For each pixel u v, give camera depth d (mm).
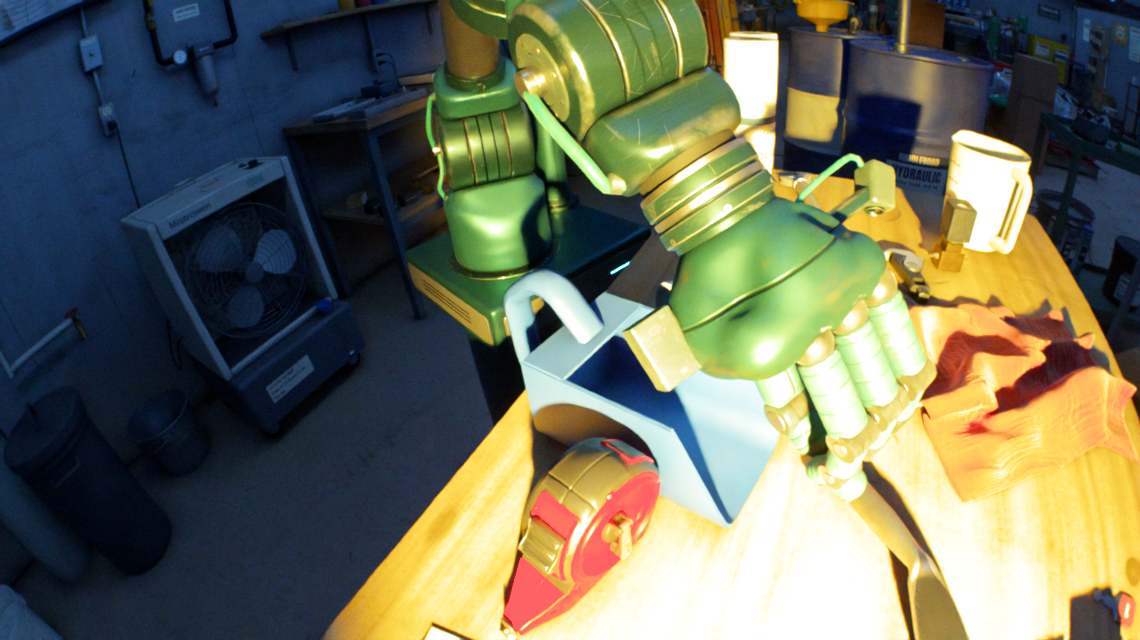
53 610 887
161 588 1056
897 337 193
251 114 1721
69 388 987
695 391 380
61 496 849
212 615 1008
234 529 1254
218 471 1452
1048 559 215
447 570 294
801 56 2057
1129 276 1193
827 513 294
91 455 952
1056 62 7432
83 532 925
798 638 230
